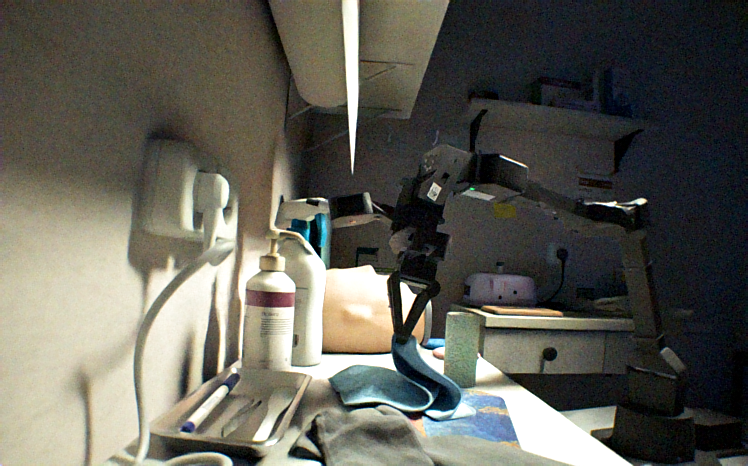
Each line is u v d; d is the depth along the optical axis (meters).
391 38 0.799
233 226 0.459
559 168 1.406
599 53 1.433
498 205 1.392
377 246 1.374
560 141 1.411
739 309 1.408
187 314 0.432
